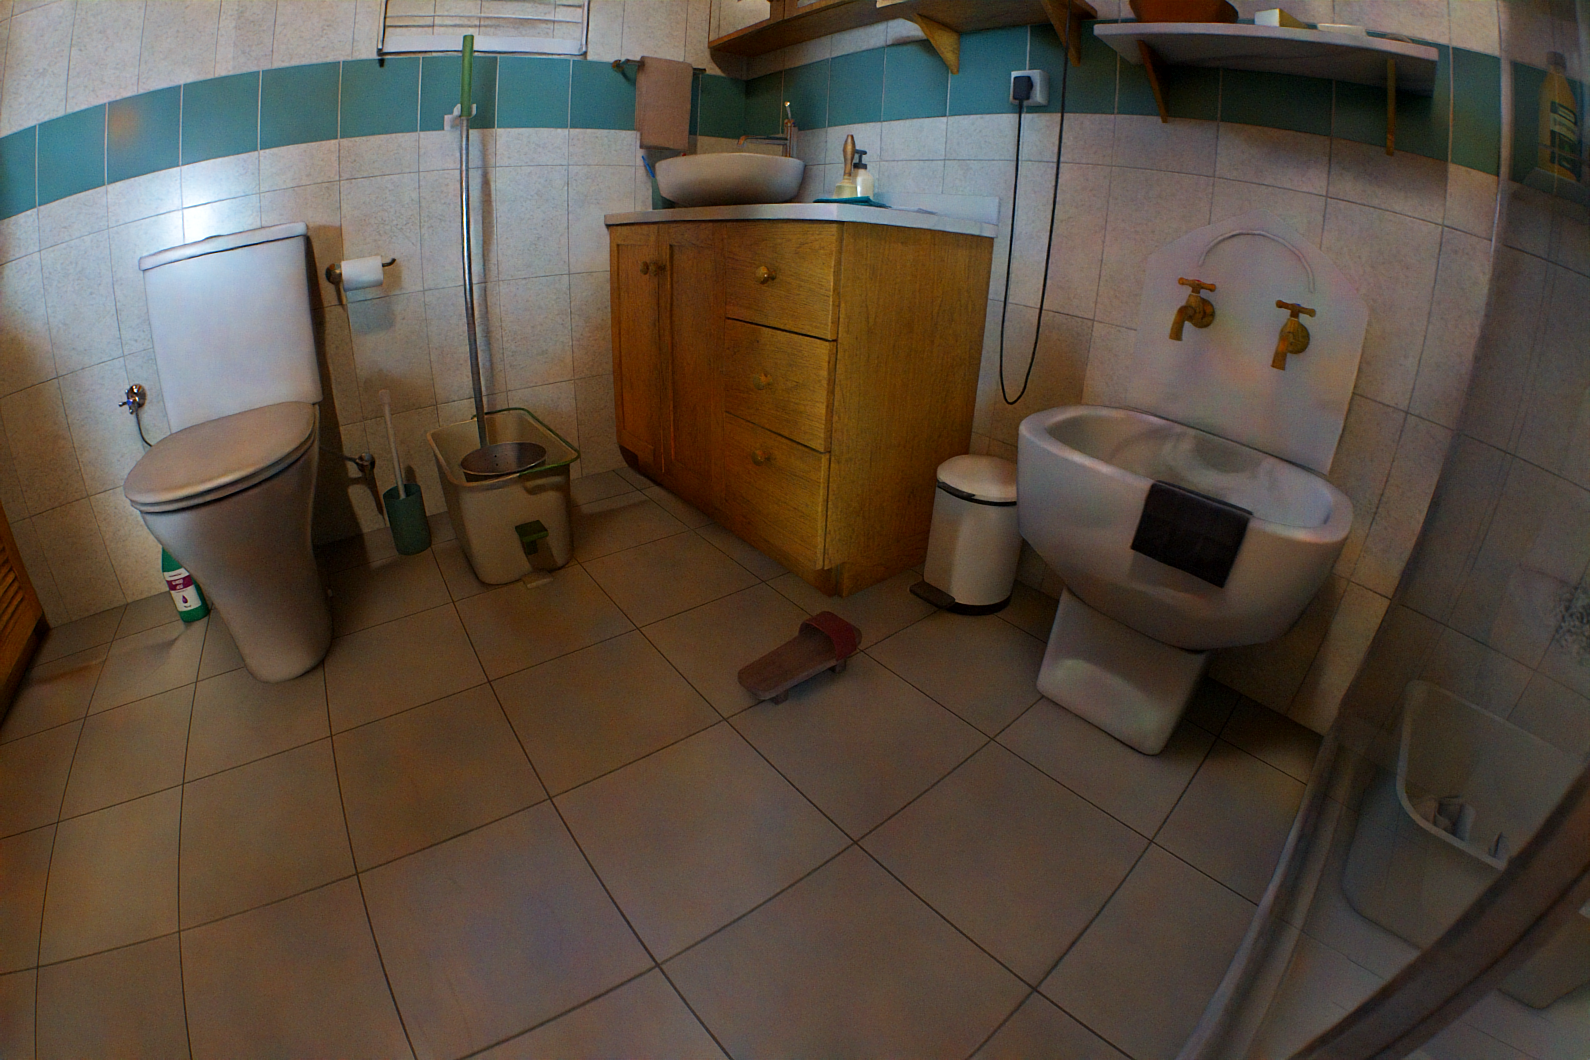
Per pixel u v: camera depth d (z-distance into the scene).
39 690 0.634
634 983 0.549
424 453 1.466
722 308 1.238
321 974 0.456
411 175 1.184
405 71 1.058
